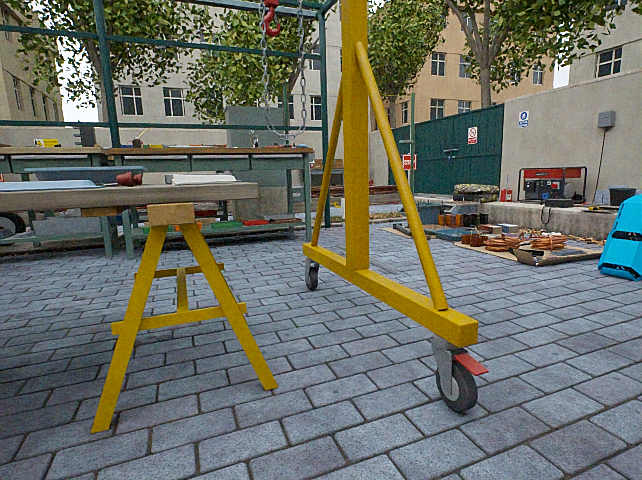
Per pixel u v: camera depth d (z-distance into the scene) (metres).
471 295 1.811
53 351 1.349
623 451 0.803
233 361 1.235
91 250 3.278
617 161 5.045
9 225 3.373
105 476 0.772
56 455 0.834
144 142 9.050
